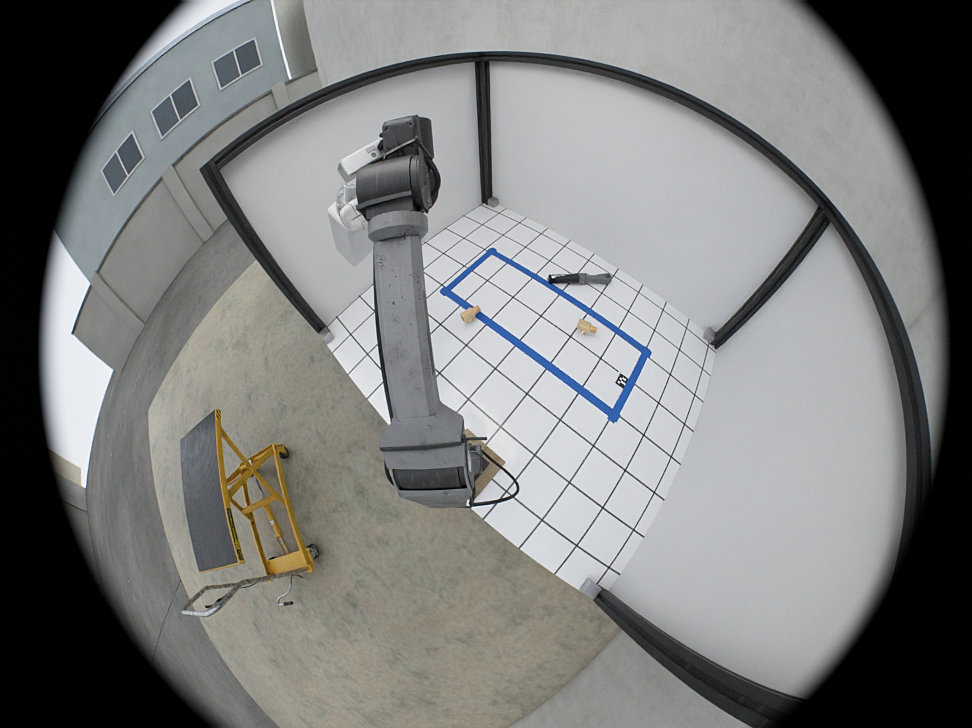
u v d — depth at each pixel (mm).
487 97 734
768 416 344
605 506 589
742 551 216
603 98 525
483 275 953
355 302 913
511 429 697
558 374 769
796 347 321
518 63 568
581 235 992
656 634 211
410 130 200
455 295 911
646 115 484
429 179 249
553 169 848
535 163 876
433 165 231
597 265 979
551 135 740
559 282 915
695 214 595
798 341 319
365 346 823
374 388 754
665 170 572
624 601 390
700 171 491
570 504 599
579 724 338
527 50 593
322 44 899
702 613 193
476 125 841
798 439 226
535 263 980
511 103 720
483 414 718
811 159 214
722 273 640
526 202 1058
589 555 530
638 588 390
